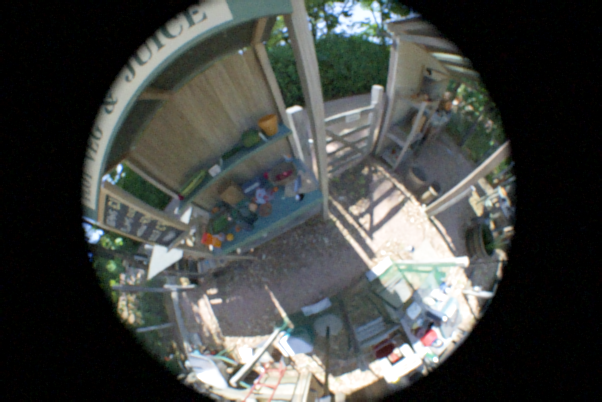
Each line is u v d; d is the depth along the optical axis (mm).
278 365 563
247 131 652
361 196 1655
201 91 364
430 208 1055
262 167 1098
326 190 887
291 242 1584
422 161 1603
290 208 891
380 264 1103
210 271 1392
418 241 1072
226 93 465
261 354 397
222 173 685
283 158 1136
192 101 374
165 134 387
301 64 208
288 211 883
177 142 487
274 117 628
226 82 408
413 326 244
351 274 1190
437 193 956
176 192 712
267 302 1201
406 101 761
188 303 1213
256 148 708
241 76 422
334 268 1283
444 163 1391
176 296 1287
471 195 364
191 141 556
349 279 1166
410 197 1416
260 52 318
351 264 1253
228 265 1496
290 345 623
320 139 475
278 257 1523
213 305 1210
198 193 675
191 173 722
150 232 285
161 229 328
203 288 1410
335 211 1657
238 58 317
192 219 1057
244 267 1497
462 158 1190
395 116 1191
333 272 1261
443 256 776
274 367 536
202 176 678
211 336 840
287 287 1278
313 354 656
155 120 277
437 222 1045
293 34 120
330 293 1141
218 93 437
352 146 1518
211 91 402
